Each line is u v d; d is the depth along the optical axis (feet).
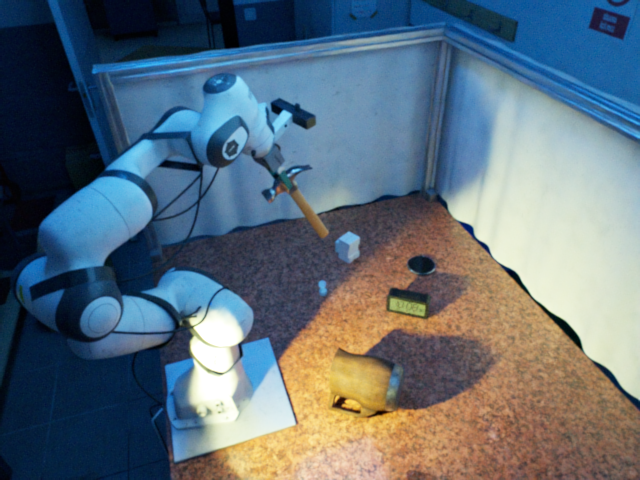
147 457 6.876
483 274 5.426
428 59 5.703
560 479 3.633
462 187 5.980
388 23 9.625
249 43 12.017
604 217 4.098
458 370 4.425
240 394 4.061
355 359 4.056
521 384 4.291
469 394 4.226
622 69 5.338
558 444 3.848
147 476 6.663
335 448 3.871
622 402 4.125
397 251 5.782
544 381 4.309
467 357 4.537
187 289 3.454
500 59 4.549
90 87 8.834
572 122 4.135
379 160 6.334
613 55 5.410
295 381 4.379
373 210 6.467
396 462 3.769
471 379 4.346
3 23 10.284
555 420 4.011
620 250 3.959
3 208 12.035
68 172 11.362
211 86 3.058
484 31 7.518
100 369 8.102
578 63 5.901
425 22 9.163
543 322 4.850
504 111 4.954
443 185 6.554
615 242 4.020
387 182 6.638
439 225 6.166
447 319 4.915
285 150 5.768
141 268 10.104
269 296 5.242
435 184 6.729
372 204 6.580
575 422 3.992
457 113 5.818
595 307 4.376
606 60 5.511
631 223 3.802
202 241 6.036
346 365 4.021
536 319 4.883
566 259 4.588
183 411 3.968
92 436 7.153
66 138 12.035
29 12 10.308
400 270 5.516
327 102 5.589
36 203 12.131
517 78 4.386
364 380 3.911
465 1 7.742
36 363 8.236
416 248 5.817
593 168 4.053
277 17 11.858
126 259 10.348
